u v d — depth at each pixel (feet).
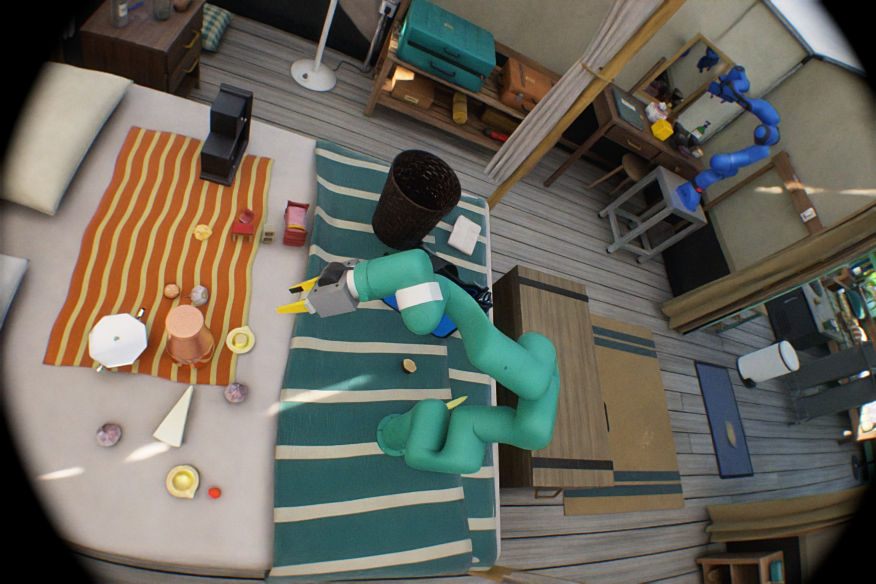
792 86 8.698
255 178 4.614
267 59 7.966
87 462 2.803
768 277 8.061
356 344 4.309
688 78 8.880
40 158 3.172
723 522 7.542
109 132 4.003
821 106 7.953
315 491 3.519
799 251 7.402
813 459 11.221
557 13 8.114
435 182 4.943
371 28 8.500
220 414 3.453
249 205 4.436
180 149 4.322
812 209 7.671
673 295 10.963
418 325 2.356
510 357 2.480
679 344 10.154
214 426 3.389
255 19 8.266
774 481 9.730
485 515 4.137
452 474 4.167
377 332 4.481
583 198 10.976
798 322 12.447
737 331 11.943
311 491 3.503
